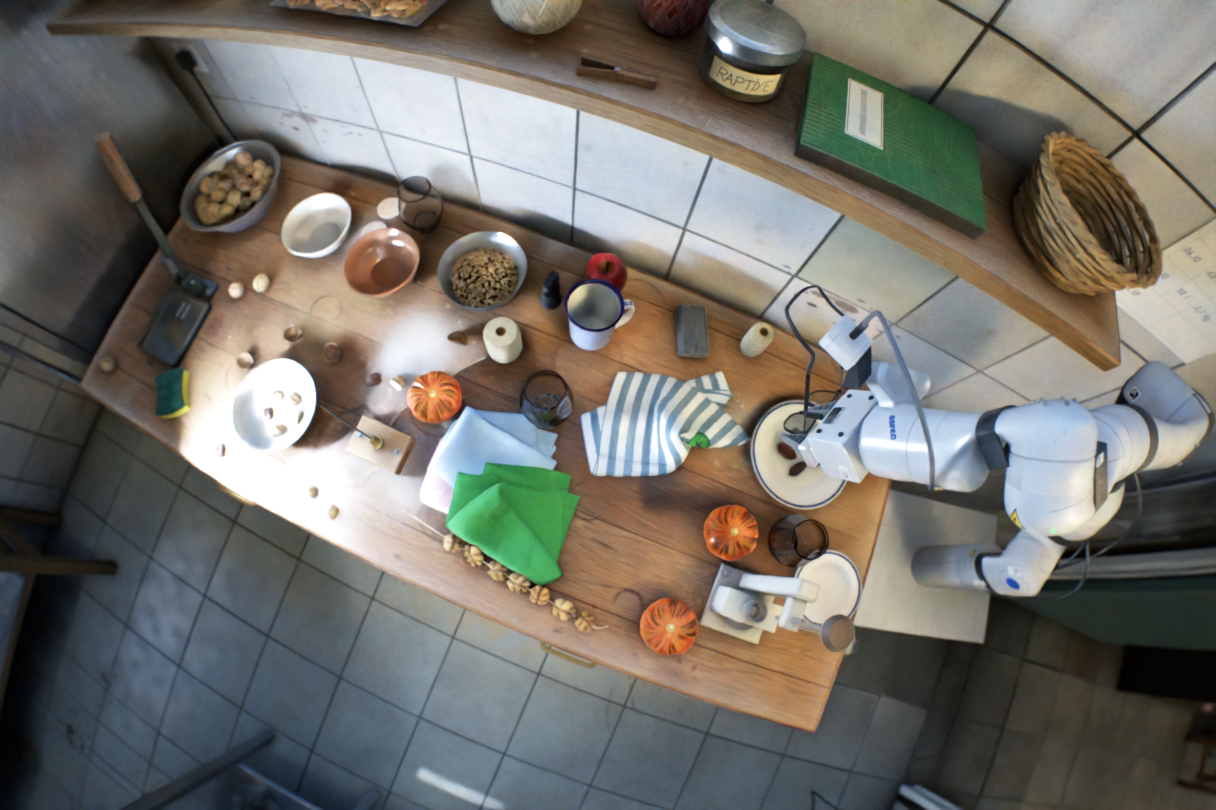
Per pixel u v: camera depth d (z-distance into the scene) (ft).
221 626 4.836
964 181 1.255
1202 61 0.696
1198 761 4.930
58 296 2.428
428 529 2.650
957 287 2.127
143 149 2.621
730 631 2.600
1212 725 5.115
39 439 4.399
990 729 5.093
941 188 1.233
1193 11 0.608
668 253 2.918
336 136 2.887
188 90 2.744
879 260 2.233
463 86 2.185
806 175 1.265
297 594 5.024
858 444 1.541
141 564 4.894
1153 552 3.254
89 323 2.766
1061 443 0.921
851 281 2.466
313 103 2.609
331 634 4.953
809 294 2.727
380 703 4.815
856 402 1.634
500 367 2.903
